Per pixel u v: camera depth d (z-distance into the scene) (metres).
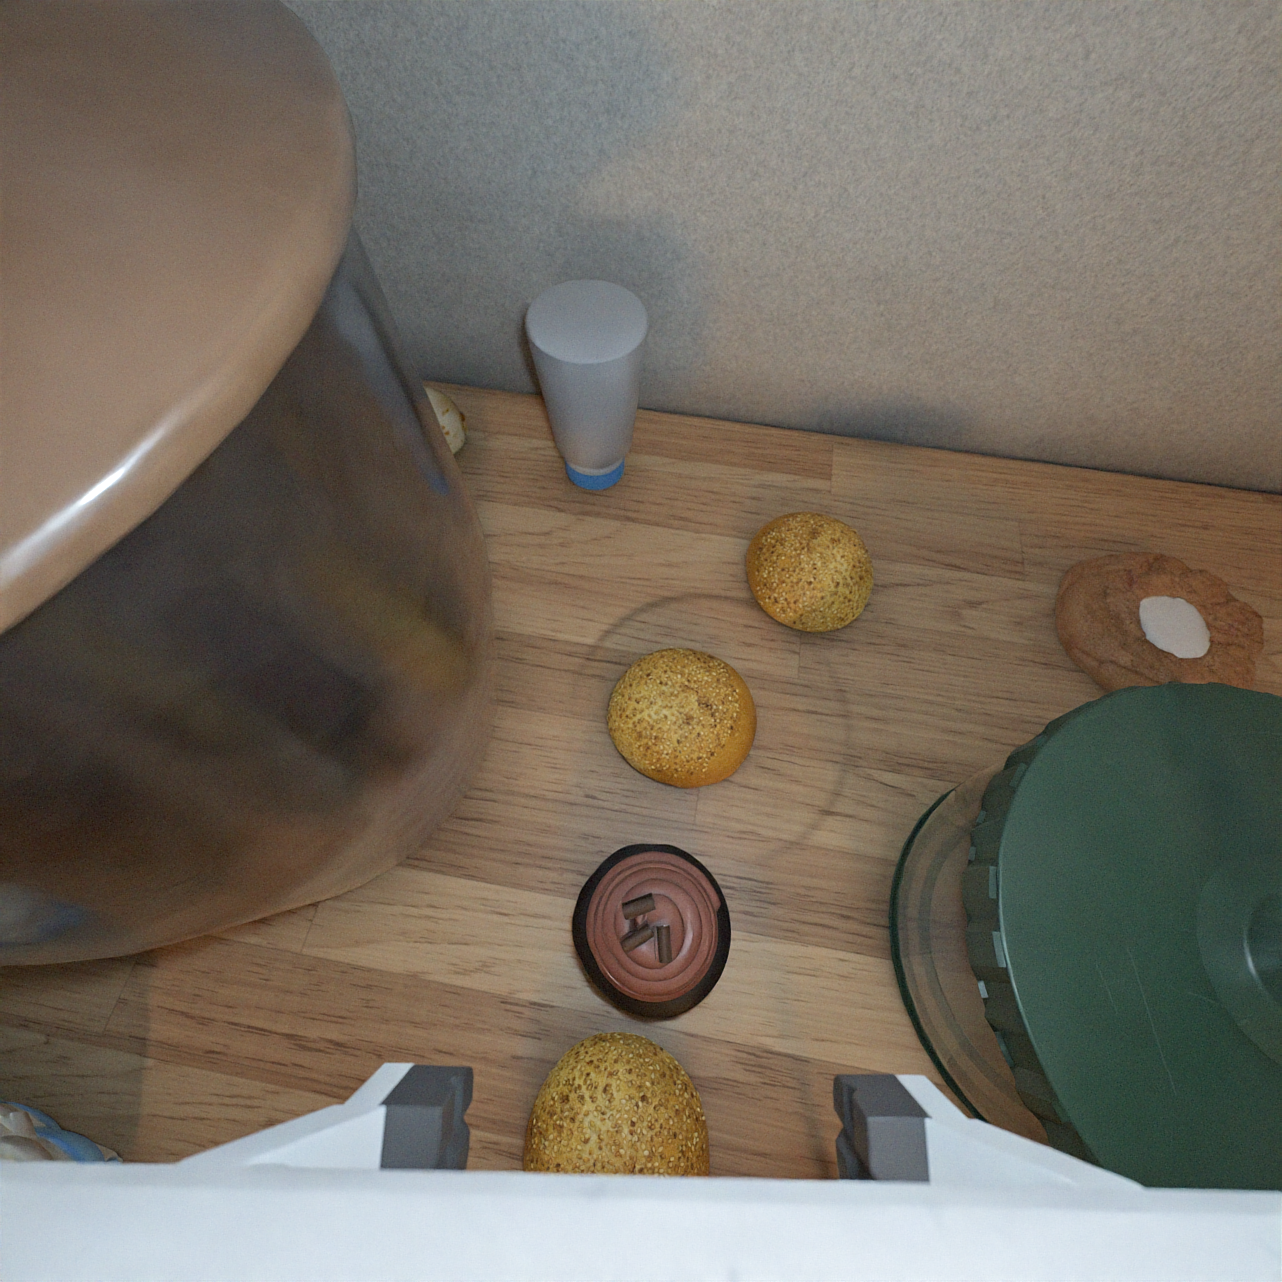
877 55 0.247
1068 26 0.231
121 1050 0.262
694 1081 0.259
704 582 0.364
